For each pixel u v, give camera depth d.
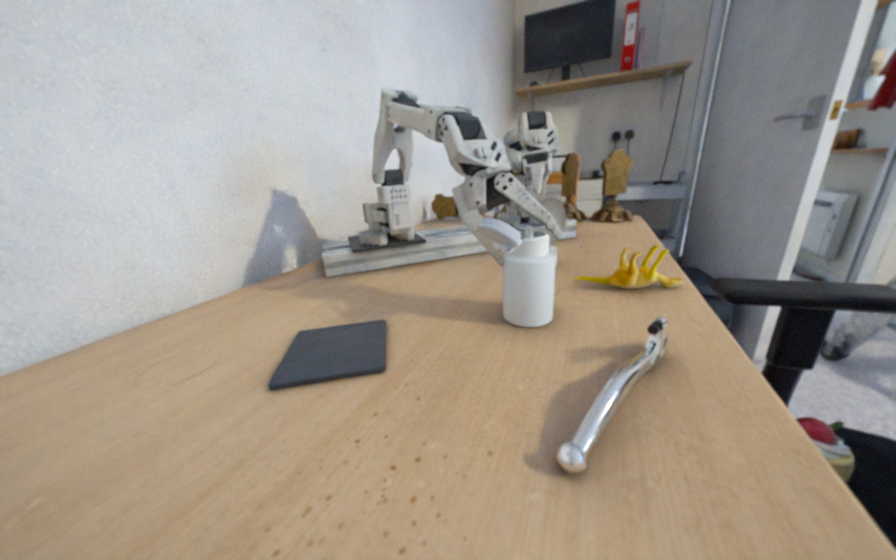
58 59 0.351
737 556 0.138
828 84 1.069
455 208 1.032
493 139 0.353
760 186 1.376
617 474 0.177
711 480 0.171
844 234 2.060
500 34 1.787
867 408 1.129
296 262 0.659
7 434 0.238
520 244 0.322
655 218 2.075
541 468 0.184
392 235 0.618
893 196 1.612
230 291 0.541
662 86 1.839
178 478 0.193
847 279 1.826
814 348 0.551
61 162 0.359
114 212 0.402
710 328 0.317
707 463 0.180
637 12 1.617
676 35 1.749
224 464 0.200
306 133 0.656
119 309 0.414
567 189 0.905
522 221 0.710
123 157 0.405
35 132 0.341
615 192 0.877
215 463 0.202
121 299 0.415
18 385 0.300
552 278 0.332
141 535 0.162
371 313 0.403
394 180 0.529
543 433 0.207
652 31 1.783
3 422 0.251
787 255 1.236
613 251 0.600
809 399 1.186
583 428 0.189
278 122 0.597
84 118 0.372
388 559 0.145
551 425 0.213
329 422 0.229
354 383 0.270
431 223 1.052
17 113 0.329
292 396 0.259
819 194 2.204
